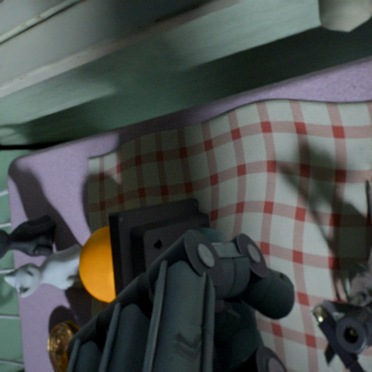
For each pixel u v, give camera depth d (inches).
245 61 24.34
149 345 4.22
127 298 5.40
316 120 18.23
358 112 17.25
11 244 26.10
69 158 27.28
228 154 20.69
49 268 24.88
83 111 32.17
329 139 17.93
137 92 28.40
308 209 18.49
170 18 11.96
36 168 29.21
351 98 17.42
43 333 29.07
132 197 24.23
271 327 19.54
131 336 4.98
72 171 27.13
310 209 18.44
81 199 26.70
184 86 28.51
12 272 24.09
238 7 16.44
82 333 5.85
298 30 20.11
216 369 20.66
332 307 14.77
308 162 18.46
